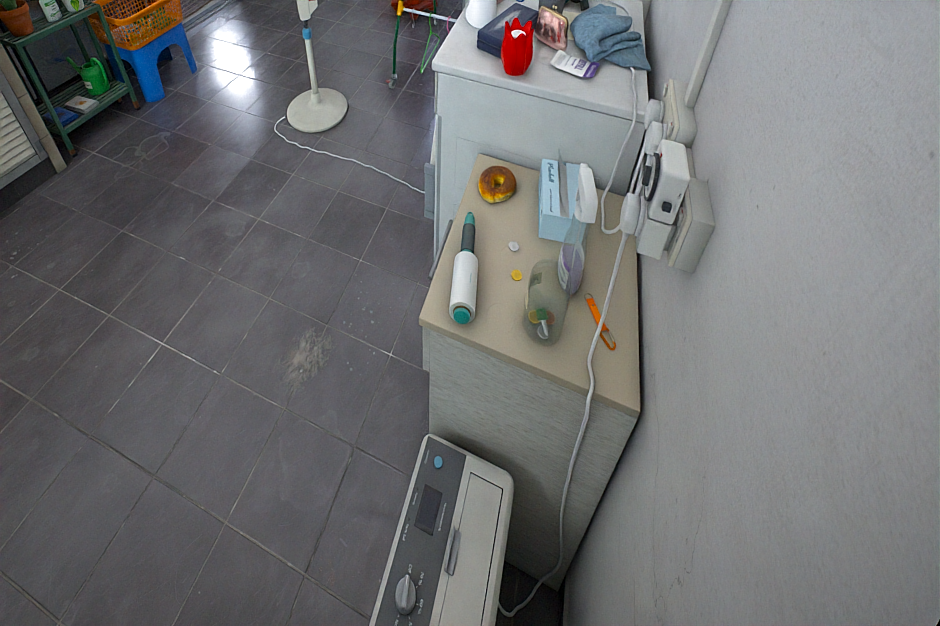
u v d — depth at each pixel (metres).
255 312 1.827
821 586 0.321
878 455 0.293
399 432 1.515
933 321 0.271
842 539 0.310
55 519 1.351
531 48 1.091
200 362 1.680
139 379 1.635
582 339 0.850
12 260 2.001
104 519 1.349
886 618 0.264
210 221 2.167
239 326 1.783
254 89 2.982
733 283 0.531
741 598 0.413
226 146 2.565
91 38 2.624
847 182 0.366
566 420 0.851
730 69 0.664
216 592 1.234
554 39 1.216
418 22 3.706
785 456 0.383
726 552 0.449
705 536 0.496
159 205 2.238
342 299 1.874
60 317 1.808
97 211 2.206
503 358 0.835
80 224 2.147
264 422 1.534
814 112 0.429
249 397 1.591
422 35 3.545
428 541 0.866
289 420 1.539
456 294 0.856
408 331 1.776
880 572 0.276
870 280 0.324
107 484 1.410
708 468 0.514
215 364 1.674
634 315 0.886
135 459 1.457
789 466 0.376
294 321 1.801
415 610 0.799
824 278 0.373
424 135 2.656
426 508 0.901
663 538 0.609
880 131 0.341
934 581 0.237
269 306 1.847
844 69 0.397
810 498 0.346
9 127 2.142
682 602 0.525
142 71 2.768
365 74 3.128
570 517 1.019
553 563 1.166
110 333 1.759
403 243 2.086
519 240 1.018
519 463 0.995
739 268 0.522
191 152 2.525
